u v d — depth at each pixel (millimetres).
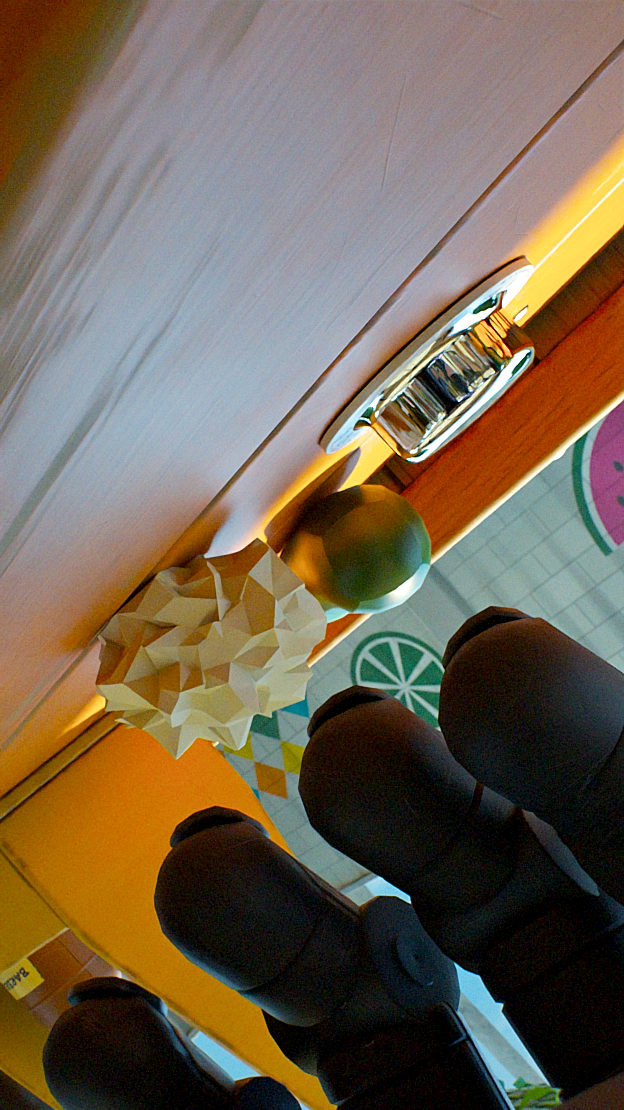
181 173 92
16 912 519
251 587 288
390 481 567
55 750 514
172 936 171
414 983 178
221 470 228
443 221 183
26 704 304
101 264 96
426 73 114
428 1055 171
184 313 125
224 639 282
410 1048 171
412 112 122
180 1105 159
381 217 152
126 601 291
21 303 91
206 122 87
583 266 438
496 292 281
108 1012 161
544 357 494
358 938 176
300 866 179
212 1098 163
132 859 522
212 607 283
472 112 139
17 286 87
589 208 302
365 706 175
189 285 118
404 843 166
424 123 129
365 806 164
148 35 69
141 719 291
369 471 510
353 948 175
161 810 543
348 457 398
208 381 159
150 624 283
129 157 83
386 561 382
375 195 141
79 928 490
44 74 68
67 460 140
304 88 95
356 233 150
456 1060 172
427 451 292
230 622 283
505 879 171
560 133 189
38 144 72
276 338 168
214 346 146
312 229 134
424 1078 169
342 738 169
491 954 172
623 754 149
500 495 514
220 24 75
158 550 253
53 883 495
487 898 171
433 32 105
